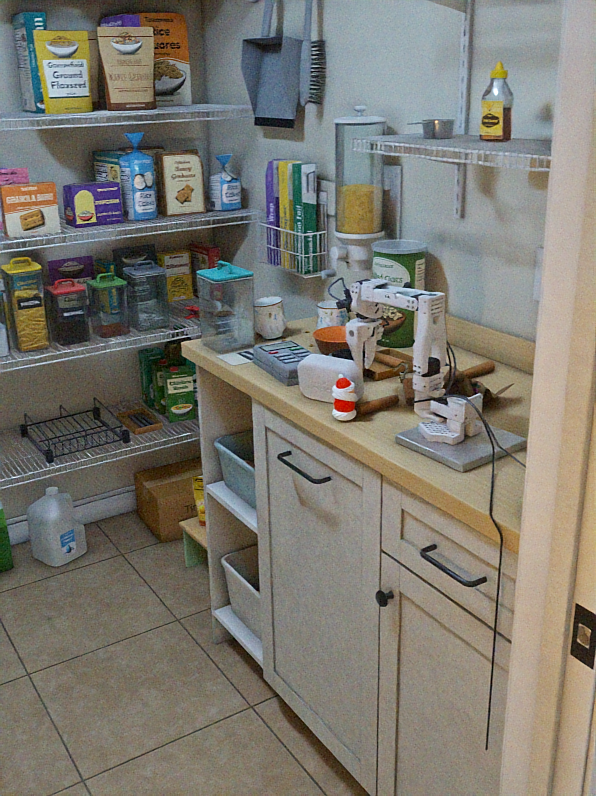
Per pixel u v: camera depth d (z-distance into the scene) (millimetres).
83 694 2314
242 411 2312
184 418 2955
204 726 2192
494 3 1798
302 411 1730
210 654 2461
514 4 1754
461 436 1525
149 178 2591
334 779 2018
